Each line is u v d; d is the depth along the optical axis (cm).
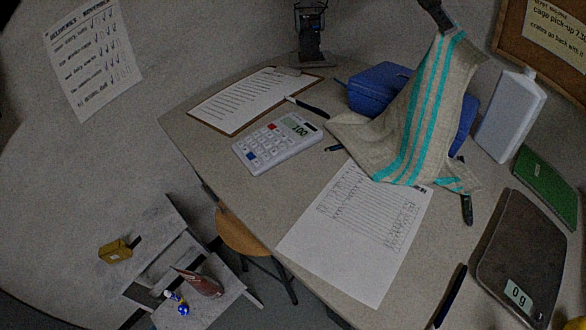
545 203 31.6
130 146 50.6
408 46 51.4
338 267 27.6
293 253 28.8
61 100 24.8
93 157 41.4
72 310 47.1
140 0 26.5
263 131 40.5
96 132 38.9
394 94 36.7
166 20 36.4
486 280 23.5
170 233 57.7
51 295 36.7
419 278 26.3
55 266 37.9
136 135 50.6
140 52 37.0
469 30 36.0
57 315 39.5
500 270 24.0
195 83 56.6
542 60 26.1
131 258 52.6
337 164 37.5
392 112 33.6
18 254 22.0
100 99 35.1
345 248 29.0
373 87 38.3
